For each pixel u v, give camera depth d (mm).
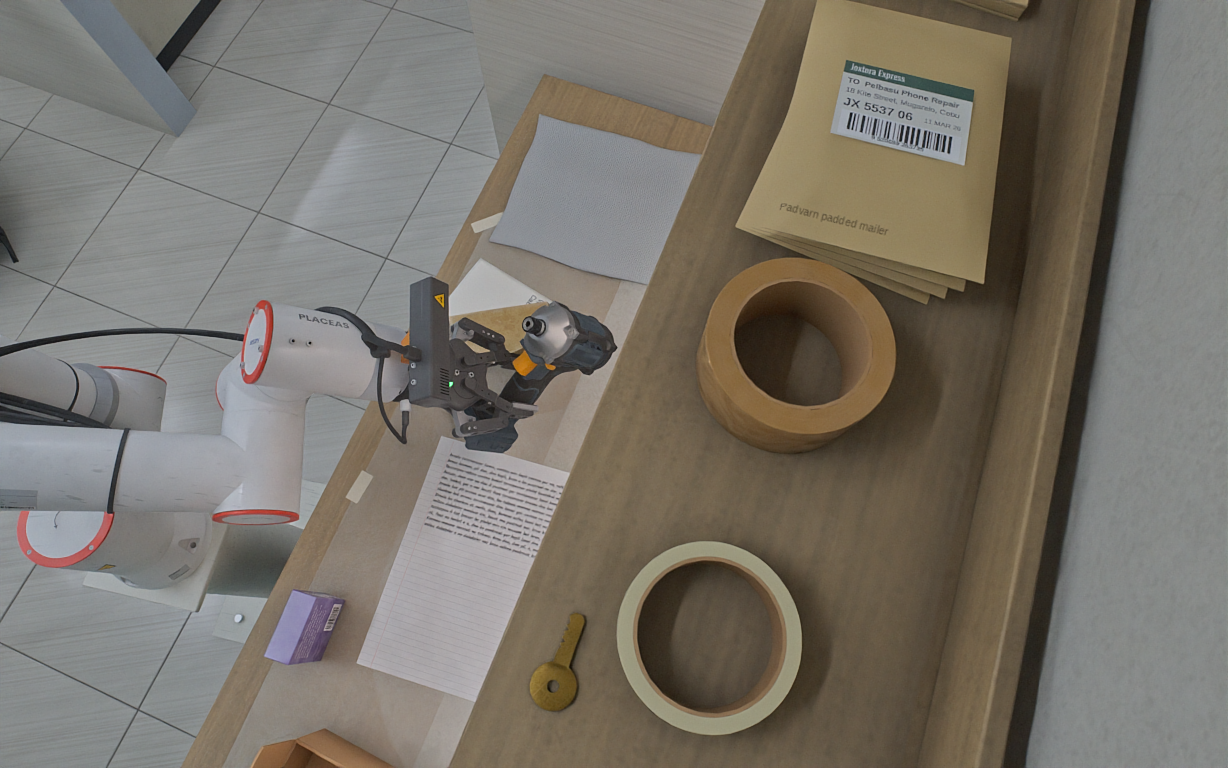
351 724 858
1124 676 296
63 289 1957
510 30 1192
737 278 414
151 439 671
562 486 959
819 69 460
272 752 732
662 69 1145
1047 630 359
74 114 2158
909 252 421
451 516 944
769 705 359
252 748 848
